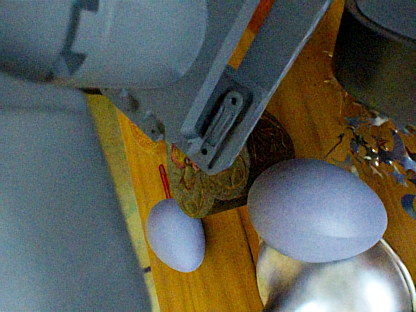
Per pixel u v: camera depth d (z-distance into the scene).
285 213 0.148
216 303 0.312
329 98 0.206
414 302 0.173
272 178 0.159
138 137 0.346
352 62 0.120
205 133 0.143
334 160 0.193
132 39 0.088
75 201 0.050
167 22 0.096
